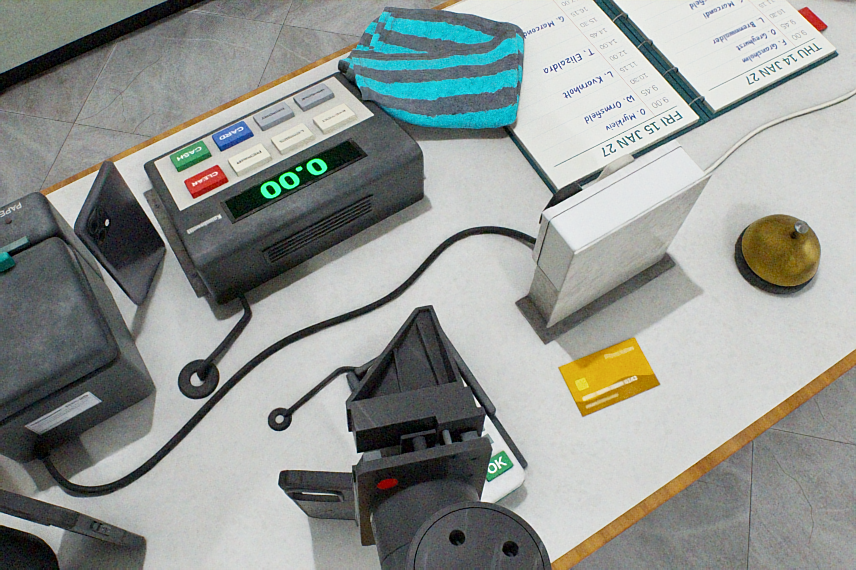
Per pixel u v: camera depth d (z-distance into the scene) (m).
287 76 0.903
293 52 2.115
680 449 0.707
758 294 0.777
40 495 0.688
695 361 0.745
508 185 0.834
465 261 0.793
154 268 0.779
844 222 0.814
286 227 0.721
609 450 0.707
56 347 0.608
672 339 0.755
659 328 0.760
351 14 2.177
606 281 0.735
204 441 0.710
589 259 0.643
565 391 0.732
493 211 0.820
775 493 1.586
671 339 0.755
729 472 1.606
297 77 0.901
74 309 0.622
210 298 0.775
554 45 0.909
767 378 0.737
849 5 0.956
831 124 0.872
